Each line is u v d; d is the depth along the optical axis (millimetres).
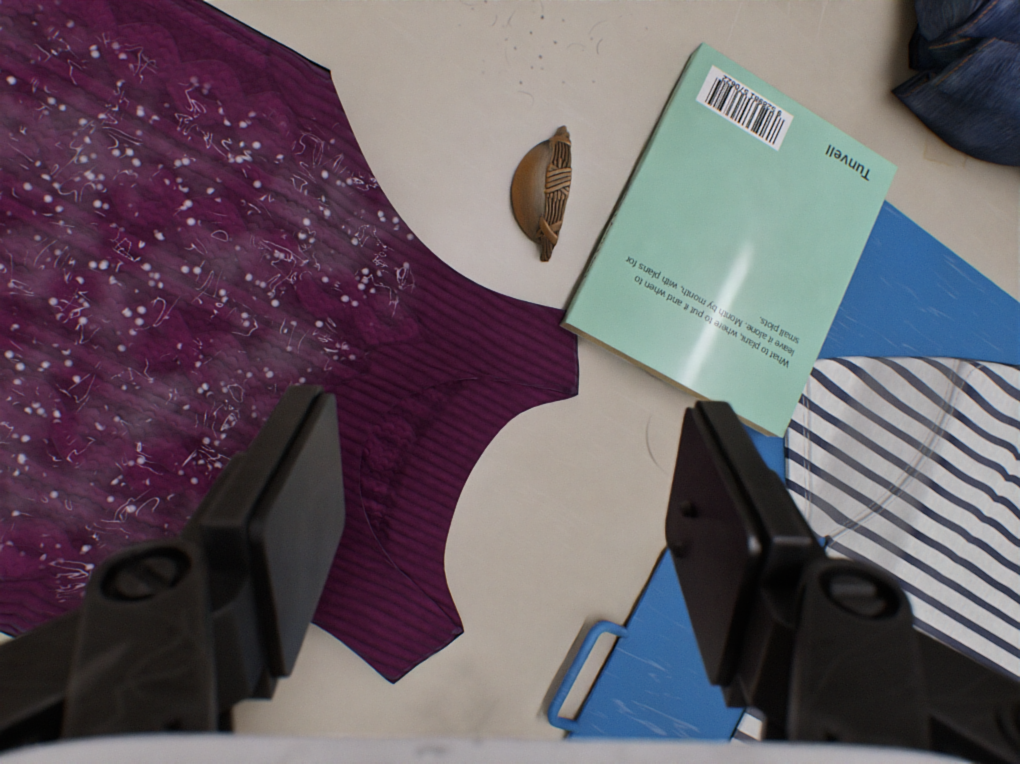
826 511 558
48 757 51
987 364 596
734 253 515
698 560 109
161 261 439
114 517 435
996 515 599
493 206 504
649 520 538
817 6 564
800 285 525
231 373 450
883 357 572
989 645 600
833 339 562
